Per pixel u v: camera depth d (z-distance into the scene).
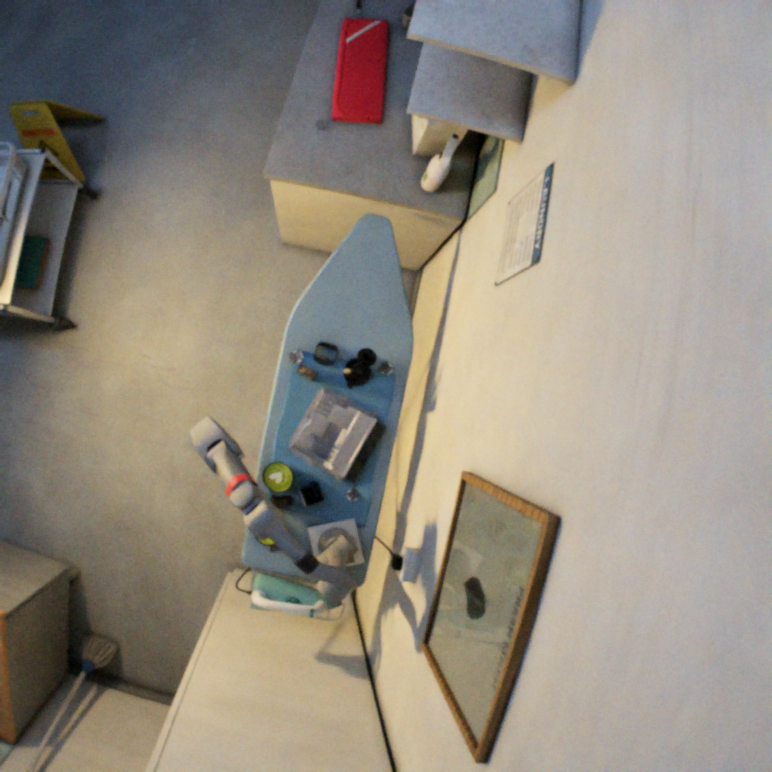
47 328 2.567
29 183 1.976
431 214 1.914
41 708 2.029
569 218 1.005
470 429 1.380
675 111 0.660
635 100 0.785
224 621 1.995
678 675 0.454
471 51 1.051
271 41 2.715
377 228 1.882
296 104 1.825
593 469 0.746
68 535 2.564
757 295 0.473
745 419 0.465
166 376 2.642
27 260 2.287
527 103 1.409
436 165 1.709
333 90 1.840
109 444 2.602
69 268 2.584
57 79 2.566
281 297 2.712
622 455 0.679
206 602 2.645
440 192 1.877
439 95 1.380
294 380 1.843
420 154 1.863
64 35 2.565
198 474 2.654
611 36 0.897
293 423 1.841
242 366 2.687
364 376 1.847
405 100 1.869
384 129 1.859
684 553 0.509
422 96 1.375
